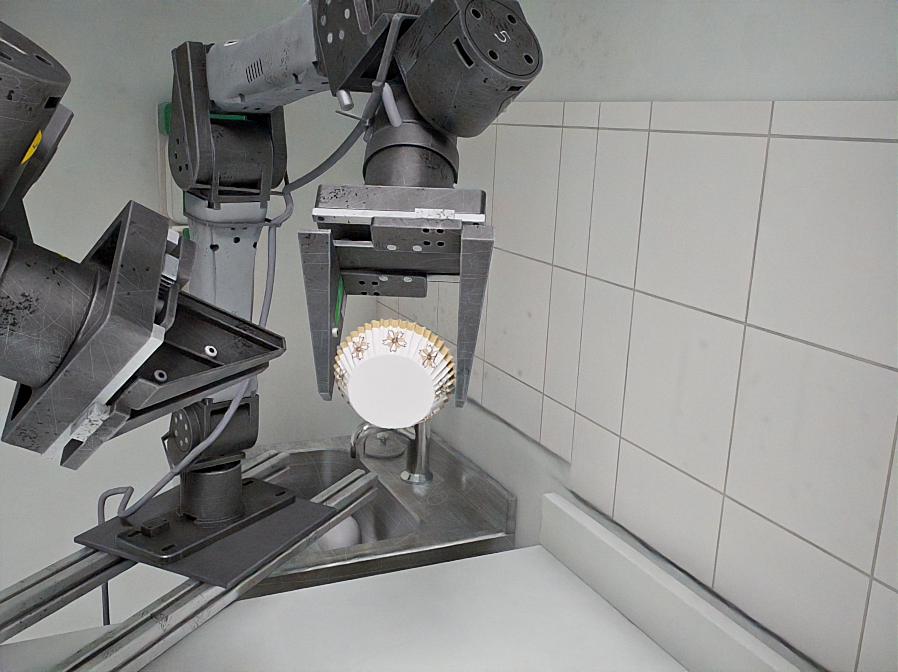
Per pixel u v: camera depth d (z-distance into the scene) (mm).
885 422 606
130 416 385
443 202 512
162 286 377
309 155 1395
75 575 817
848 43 622
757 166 699
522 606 849
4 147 315
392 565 1044
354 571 1024
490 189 1105
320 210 512
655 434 836
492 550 1101
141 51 1258
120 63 1250
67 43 1216
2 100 304
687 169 773
